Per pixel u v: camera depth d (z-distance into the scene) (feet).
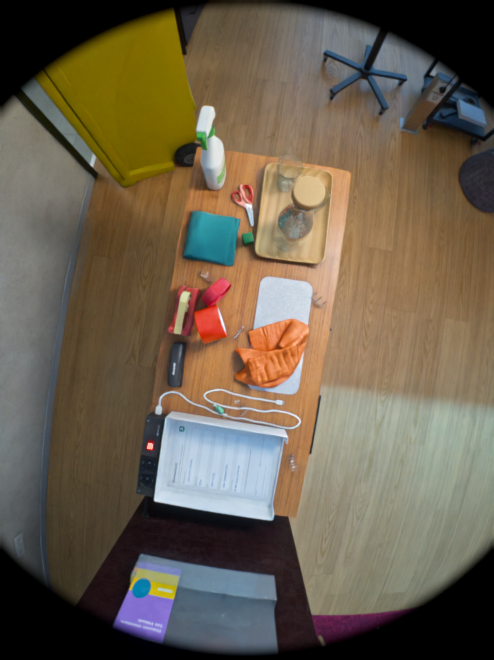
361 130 5.873
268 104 5.883
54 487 5.670
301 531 5.660
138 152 5.021
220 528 2.722
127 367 5.738
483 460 5.699
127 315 5.764
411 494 5.681
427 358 5.753
